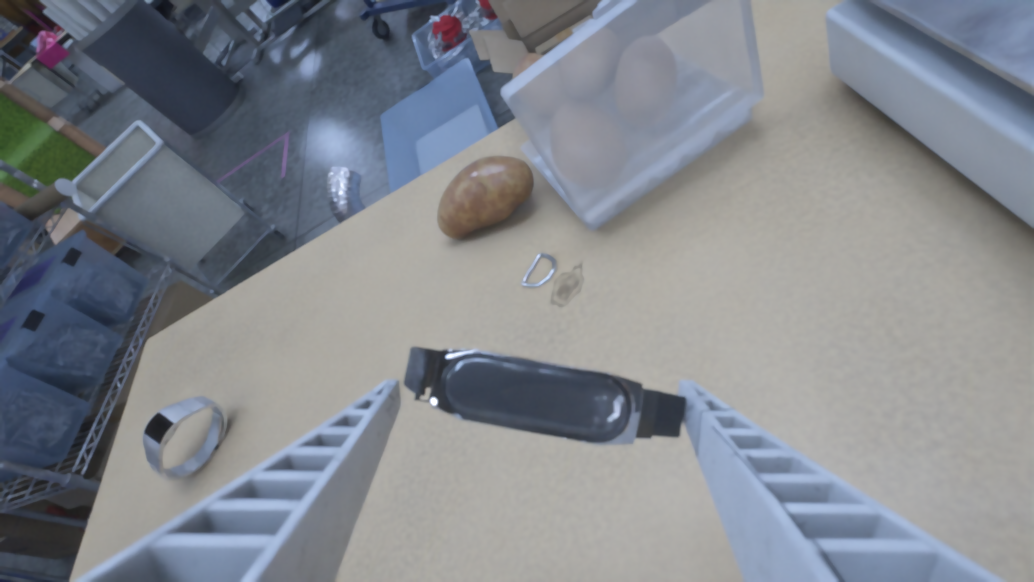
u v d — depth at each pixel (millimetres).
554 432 140
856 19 350
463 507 370
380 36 3417
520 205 513
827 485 111
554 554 324
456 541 358
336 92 3374
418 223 576
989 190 301
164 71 3785
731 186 409
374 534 391
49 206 1818
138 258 3434
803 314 332
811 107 414
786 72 446
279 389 535
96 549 534
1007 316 281
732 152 427
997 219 309
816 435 293
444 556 357
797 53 451
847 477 276
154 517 519
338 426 141
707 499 301
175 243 2355
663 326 372
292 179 2986
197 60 3938
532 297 443
